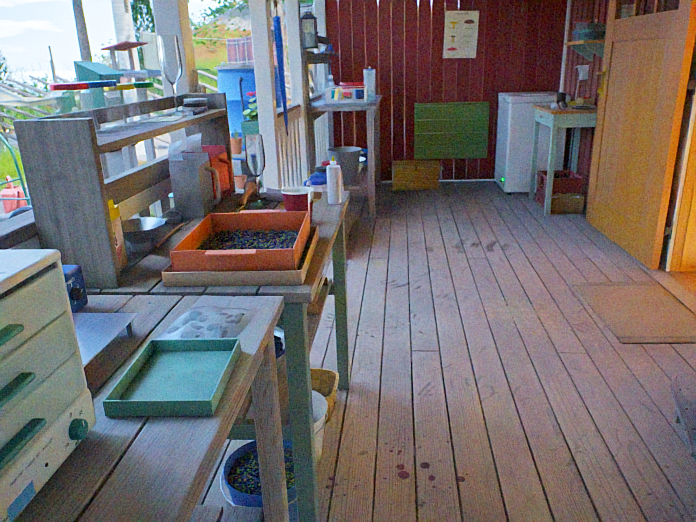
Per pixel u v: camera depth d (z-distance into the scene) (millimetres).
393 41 5319
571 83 5067
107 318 935
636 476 1667
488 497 1607
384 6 5226
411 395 2106
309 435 1238
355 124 5602
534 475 1685
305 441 1243
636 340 2437
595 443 1814
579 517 1527
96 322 922
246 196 1817
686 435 1784
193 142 1833
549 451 1784
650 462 1722
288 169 3761
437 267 3379
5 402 512
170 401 718
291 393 1205
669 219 3158
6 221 1137
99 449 670
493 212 4522
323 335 2588
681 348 2372
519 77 5329
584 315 2699
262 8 2989
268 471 1161
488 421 1940
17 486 555
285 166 3709
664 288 2974
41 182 1093
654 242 3154
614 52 3641
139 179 1547
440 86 5416
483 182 5606
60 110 5157
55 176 1086
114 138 1170
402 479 1686
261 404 1108
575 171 4798
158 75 4240
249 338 928
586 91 4658
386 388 2155
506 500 1594
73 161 1073
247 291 1120
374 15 5258
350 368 2304
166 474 625
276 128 3233
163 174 1704
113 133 1260
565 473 1689
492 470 1711
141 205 1606
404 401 2069
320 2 5219
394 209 4711
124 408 724
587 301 2835
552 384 2145
